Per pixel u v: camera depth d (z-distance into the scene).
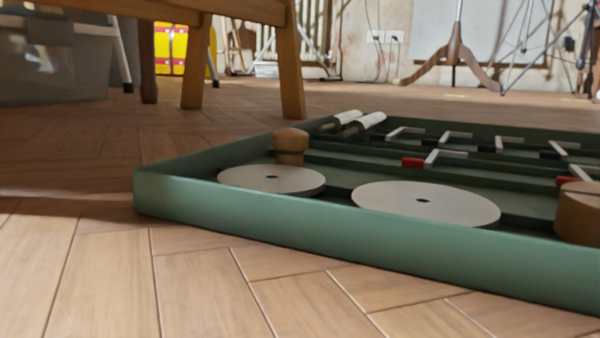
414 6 2.723
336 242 0.220
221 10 0.570
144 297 0.180
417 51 2.742
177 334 0.157
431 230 0.199
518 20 2.509
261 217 0.235
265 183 0.296
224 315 0.170
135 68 1.415
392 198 0.275
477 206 0.266
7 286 0.184
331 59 2.940
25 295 0.178
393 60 2.870
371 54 2.819
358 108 1.026
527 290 0.187
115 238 0.237
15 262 0.205
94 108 0.807
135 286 0.189
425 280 0.205
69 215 0.268
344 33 2.965
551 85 2.526
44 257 0.212
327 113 0.892
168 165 0.298
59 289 0.184
